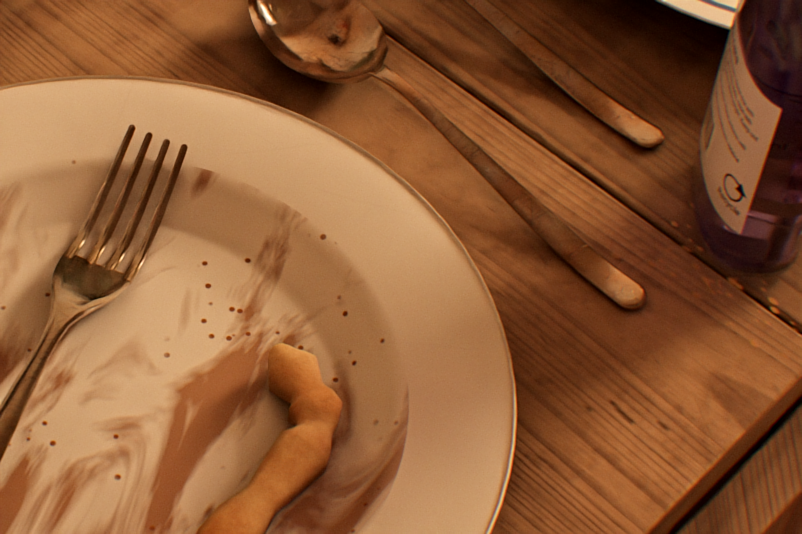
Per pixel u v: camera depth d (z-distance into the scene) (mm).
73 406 721
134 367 731
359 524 683
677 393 738
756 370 744
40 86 789
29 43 833
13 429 697
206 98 787
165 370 731
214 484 703
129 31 838
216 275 756
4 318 743
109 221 765
